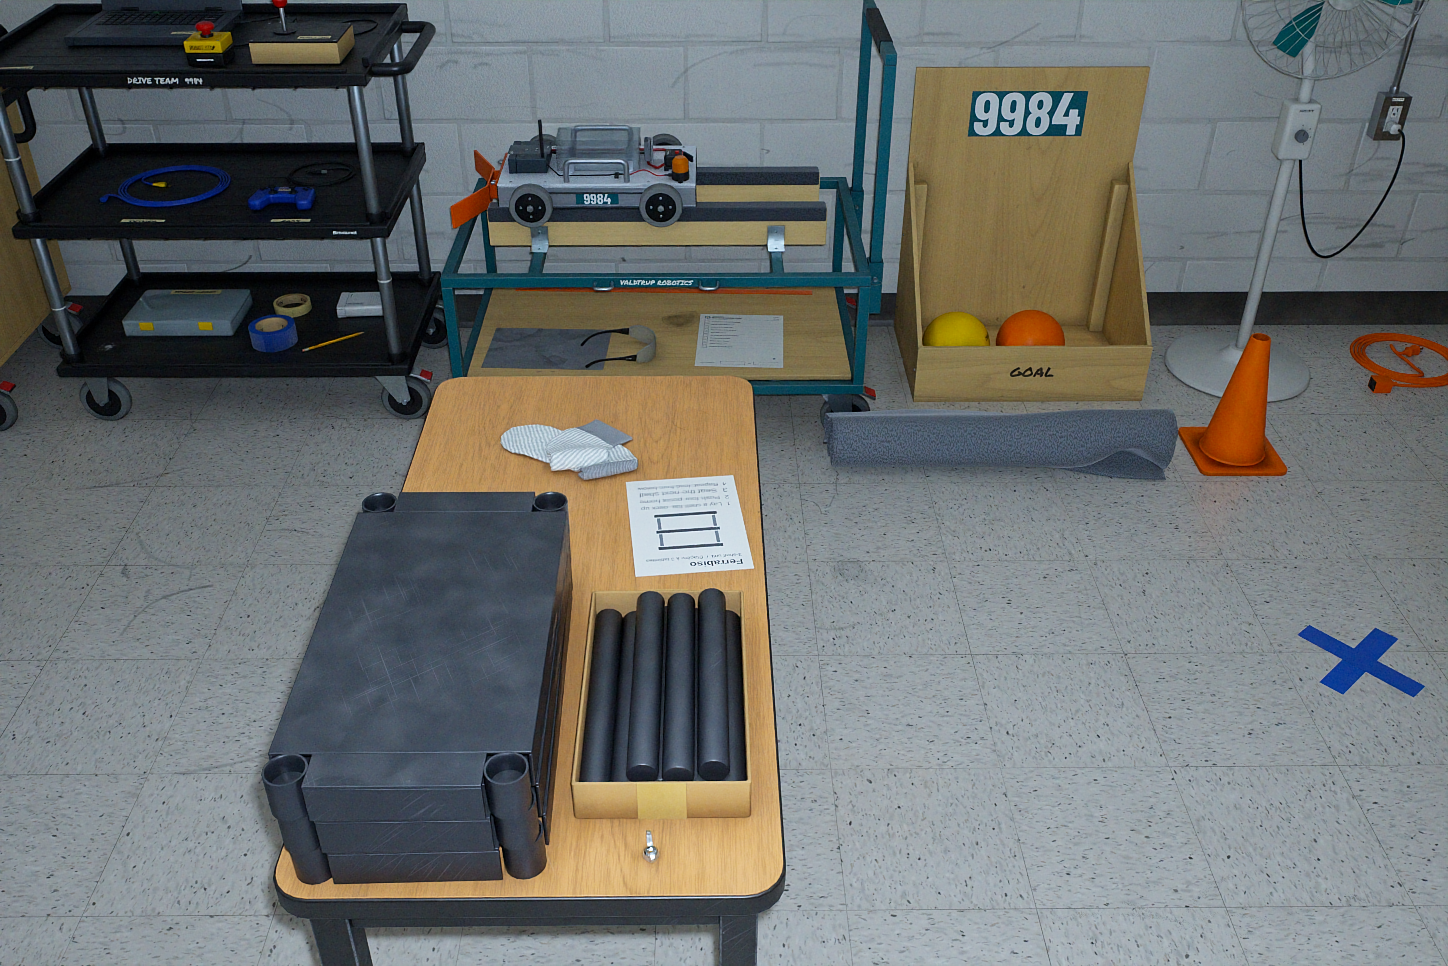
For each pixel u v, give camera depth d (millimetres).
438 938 2056
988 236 3612
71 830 2235
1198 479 3132
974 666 2582
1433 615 2715
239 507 3029
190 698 2503
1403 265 3711
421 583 1396
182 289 3559
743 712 1393
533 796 1208
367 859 1216
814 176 3270
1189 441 3251
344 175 3267
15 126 3334
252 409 3394
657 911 1234
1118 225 3558
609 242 3119
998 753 2388
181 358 3237
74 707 2482
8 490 3085
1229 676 2560
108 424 3331
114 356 3245
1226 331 3766
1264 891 2134
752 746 1384
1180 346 3638
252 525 2970
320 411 3386
